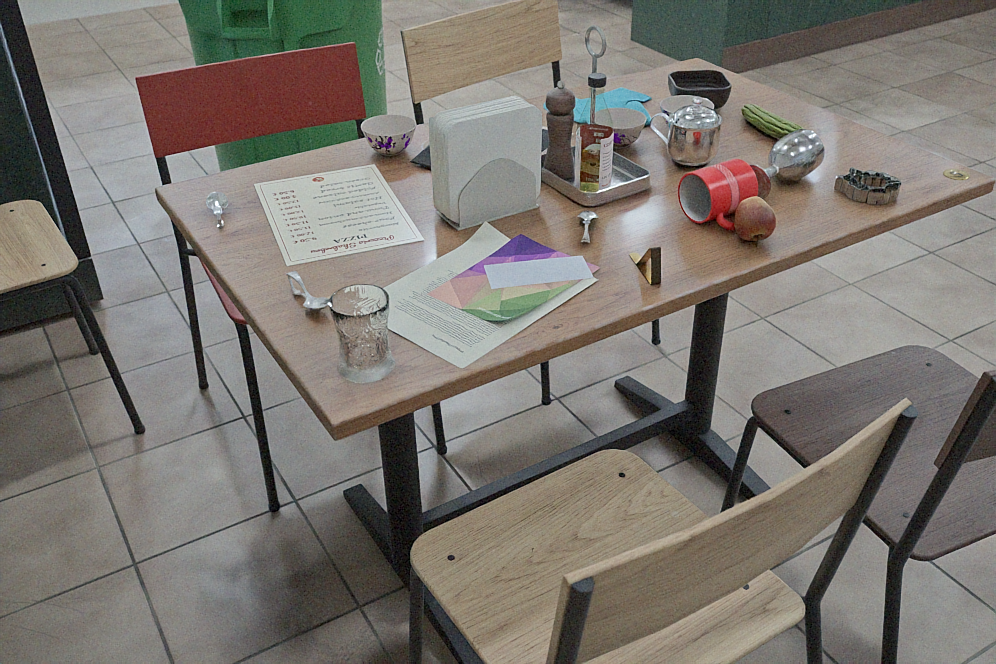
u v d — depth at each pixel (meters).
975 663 1.744
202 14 2.875
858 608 1.845
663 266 1.423
